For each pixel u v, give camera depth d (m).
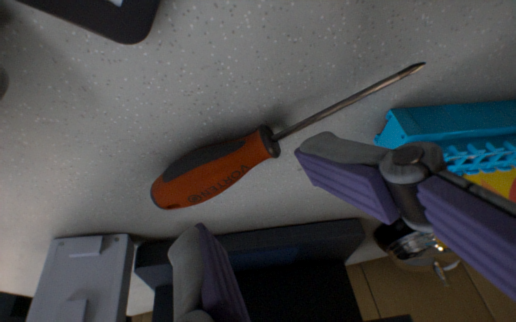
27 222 0.188
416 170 0.054
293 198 0.211
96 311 0.183
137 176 0.165
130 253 0.221
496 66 0.136
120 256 0.206
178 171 0.141
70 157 0.145
